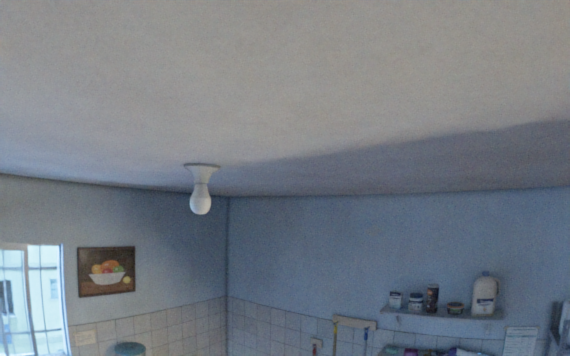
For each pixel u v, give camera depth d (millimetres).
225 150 629
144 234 2113
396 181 1196
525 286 1430
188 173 1060
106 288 1802
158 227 2220
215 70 260
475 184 1296
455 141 491
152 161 794
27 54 196
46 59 211
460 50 203
